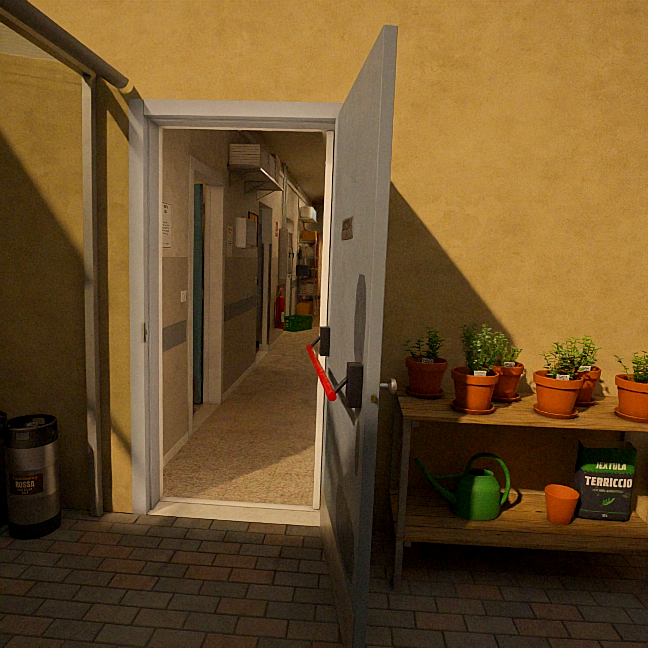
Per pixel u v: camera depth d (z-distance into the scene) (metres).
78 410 2.687
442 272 2.491
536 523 2.289
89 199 2.480
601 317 2.473
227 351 4.999
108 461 2.713
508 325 2.504
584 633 1.955
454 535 2.166
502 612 2.065
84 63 2.122
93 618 1.938
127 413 2.673
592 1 2.300
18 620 1.905
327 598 2.116
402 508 2.130
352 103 1.920
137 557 2.344
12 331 2.655
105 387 2.663
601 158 2.383
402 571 2.322
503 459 2.588
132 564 2.291
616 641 1.919
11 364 2.678
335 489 2.126
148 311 2.646
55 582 2.142
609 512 2.319
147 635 1.865
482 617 2.031
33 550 2.360
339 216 2.196
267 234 7.343
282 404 4.877
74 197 2.549
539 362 2.517
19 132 2.525
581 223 2.424
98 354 2.615
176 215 3.404
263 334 7.526
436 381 2.332
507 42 2.344
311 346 2.414
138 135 2.481
